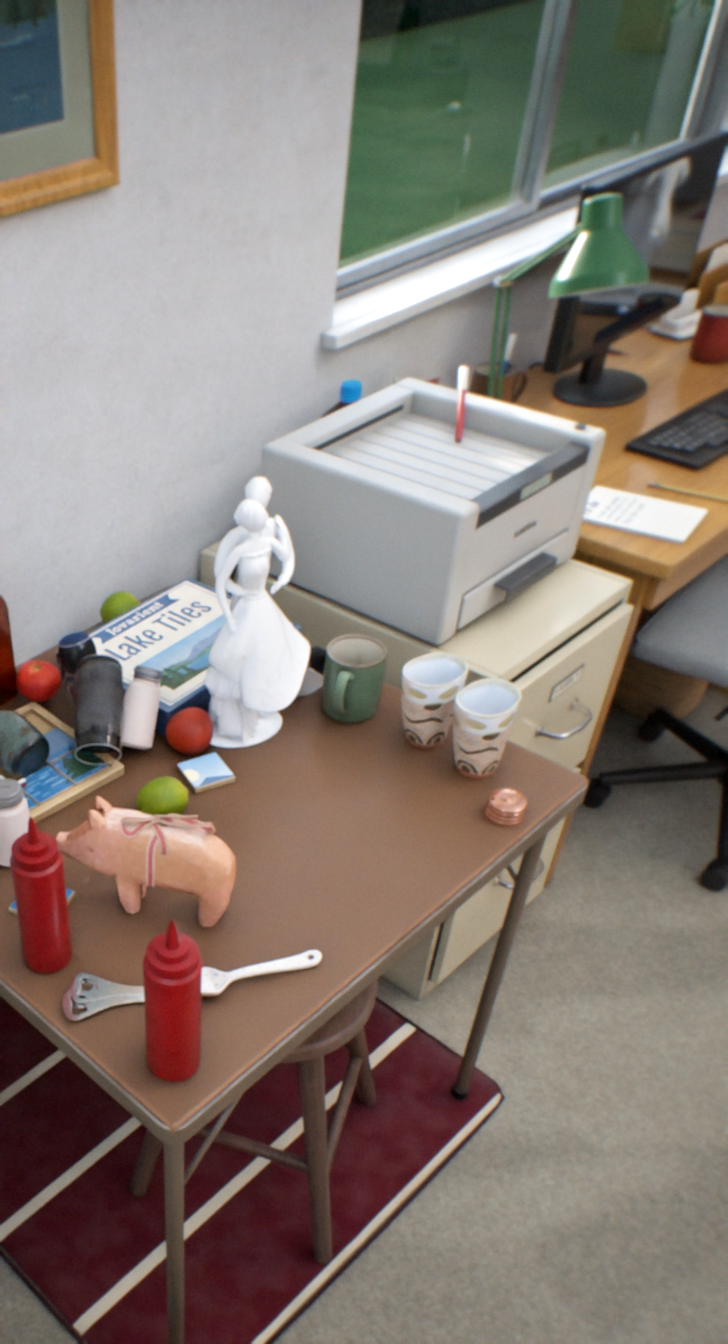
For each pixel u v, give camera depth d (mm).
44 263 1395
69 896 1272
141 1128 1853
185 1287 1645
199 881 1177
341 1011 1446
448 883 1258
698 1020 1946
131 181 1421
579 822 2344
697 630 2027
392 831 1329
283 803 1381
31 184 1313
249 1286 1639
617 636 1713
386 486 1518
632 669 2537
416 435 1723
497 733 1327
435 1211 1715
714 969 2028
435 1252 1666
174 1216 1223
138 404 1622
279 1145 1811
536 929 2130
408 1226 1700
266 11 1430
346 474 1557
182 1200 1208
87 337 1498
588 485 1650
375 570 1599
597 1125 1806
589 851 2277
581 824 2339
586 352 2016
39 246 1378
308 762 1438
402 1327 1587
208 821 1366
